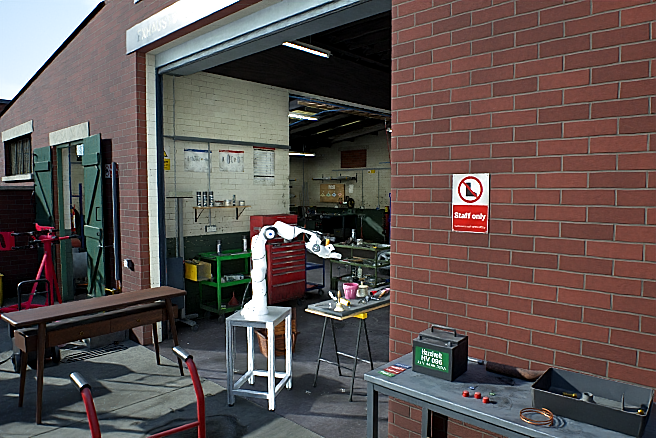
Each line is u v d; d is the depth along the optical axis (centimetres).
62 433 320.1
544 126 211.5
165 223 576.8
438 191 250.9
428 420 256.1
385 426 335.0
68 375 423.2
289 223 681.5
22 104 796.5
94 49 563.0
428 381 209.5
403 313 270.4
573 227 205.2
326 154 1601.4
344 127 1266.3
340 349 500.2
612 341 196.4
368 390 218.7
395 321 274.6
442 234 250.5
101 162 543.1
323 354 484.9
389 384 208.8
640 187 186.6
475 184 235.7
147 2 464.1
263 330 495.8
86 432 322.4
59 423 334.1
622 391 182.7
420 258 260.7
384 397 382.9
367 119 1211.3
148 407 362.7
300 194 1637.7
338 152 1563.5
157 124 508.7
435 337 218.8
